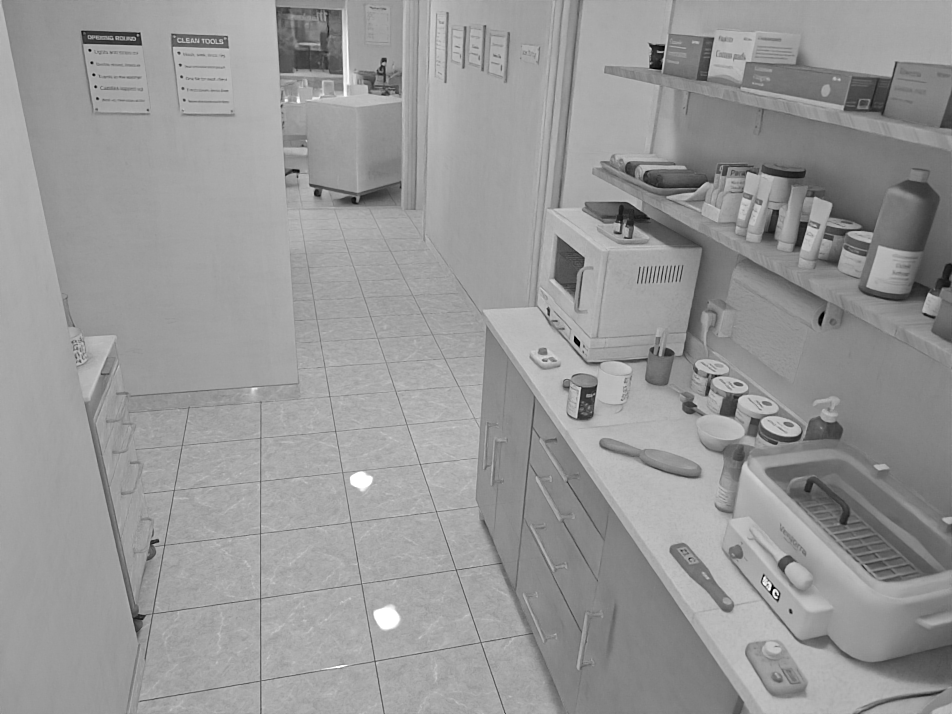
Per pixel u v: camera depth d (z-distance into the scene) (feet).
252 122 9.673
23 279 4.434
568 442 5.633
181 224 10.003
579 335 6.828
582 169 10.842
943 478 4.413
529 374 6.497
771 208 5.275
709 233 5.418
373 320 14.665
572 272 7.780
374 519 8.993
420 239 19.978
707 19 6.465
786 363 5.769
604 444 5.410
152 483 9.381
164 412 10.992
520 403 6.938
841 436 5.234
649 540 4.507
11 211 4.303
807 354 5.526
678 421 5.881
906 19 4.430
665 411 6.020
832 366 5.276
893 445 4.776
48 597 4.462
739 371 6.348
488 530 8.927
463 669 7.008
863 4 4.746
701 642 4.027
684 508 4.826
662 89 7.305
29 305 4.510
